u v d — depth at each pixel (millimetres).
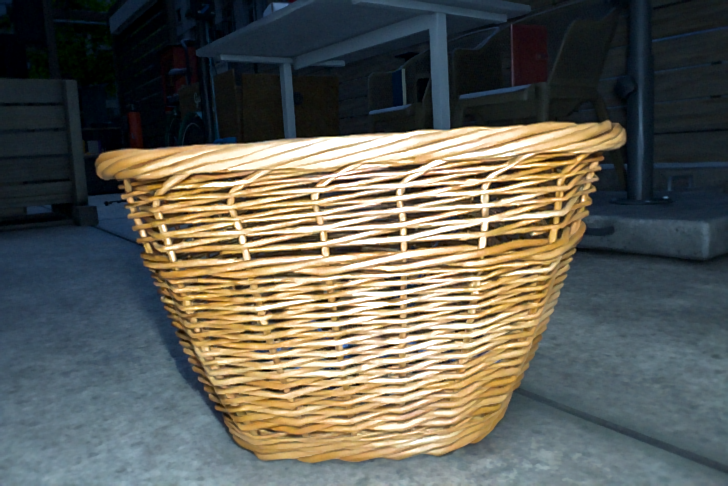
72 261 1552
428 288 371
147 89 7135
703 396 523
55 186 2638
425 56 3104
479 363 400
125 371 681
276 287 371
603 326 741
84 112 9094
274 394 405
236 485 426
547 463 430
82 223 2552
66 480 445
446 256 360
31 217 3196
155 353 742
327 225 356
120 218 2838
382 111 2722
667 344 662
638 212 1213
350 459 444
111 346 781
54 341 819
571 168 369
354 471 436
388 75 3001
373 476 428
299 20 1852
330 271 361
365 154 338
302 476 434
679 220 1074
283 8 1760
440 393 411
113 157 371
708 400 514
